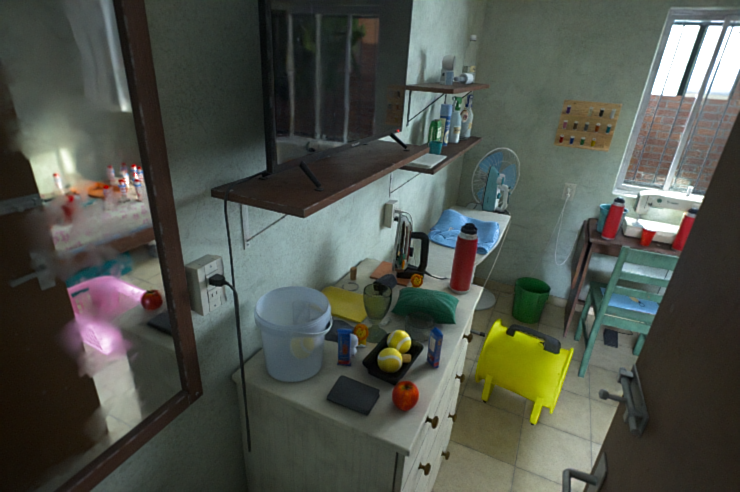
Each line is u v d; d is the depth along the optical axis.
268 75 0.763
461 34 2.359
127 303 0.742
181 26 0.736
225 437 1.141
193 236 0.871
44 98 0.554
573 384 2.451
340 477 1.062
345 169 1.098
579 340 2.855
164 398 0.876
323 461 1.068
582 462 1.965
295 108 0.854
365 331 1.196
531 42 2.698
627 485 0.622
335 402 1.004
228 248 0.979
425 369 1.139
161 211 0.749
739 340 0.418
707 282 0.515
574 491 1.827
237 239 1.001
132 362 0.780
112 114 0.642
